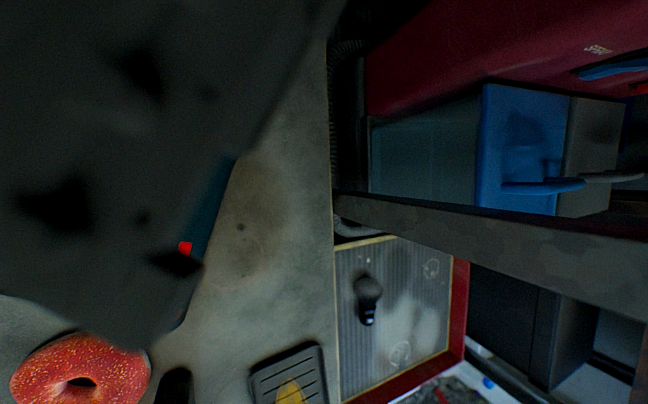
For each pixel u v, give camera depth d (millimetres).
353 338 530
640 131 539
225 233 242
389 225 201
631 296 82
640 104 535
